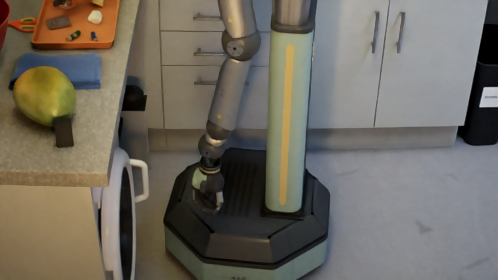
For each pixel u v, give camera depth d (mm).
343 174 3008
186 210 2372
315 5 2209
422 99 3019
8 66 1811
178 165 2941
